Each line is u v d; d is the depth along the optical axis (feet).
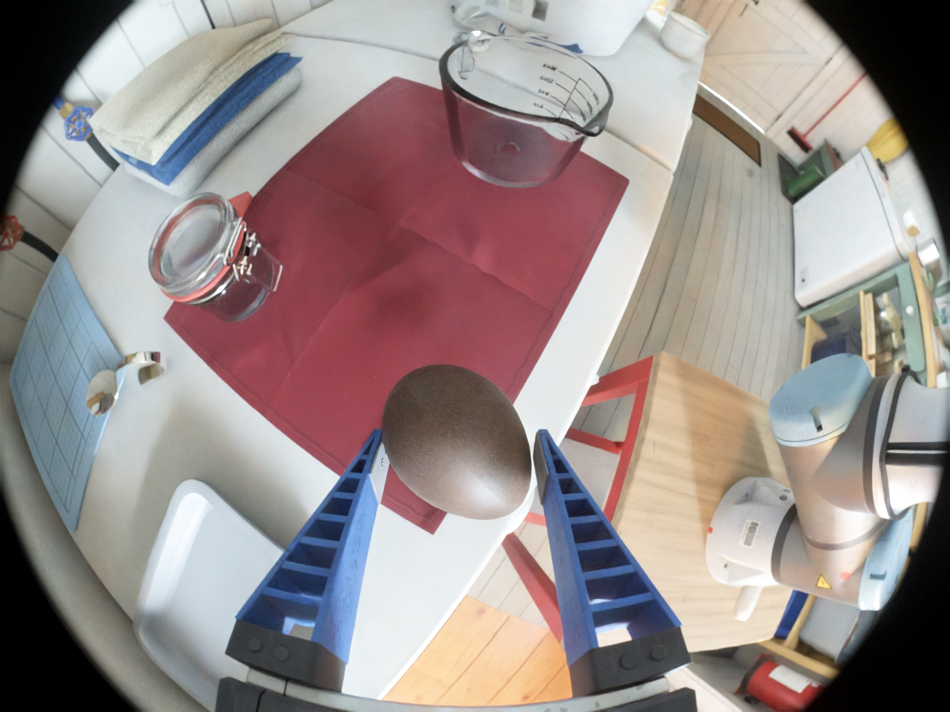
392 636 0.585
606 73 1.079
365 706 0.169
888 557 0.247
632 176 0.919
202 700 0.381
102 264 0.719
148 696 0.306
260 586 0.237
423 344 0.741
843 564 0.358
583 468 2.846
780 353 4.275
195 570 0.554
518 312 0.774
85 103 0.555
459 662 2.991
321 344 0.722
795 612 2.465
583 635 0.218
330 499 0.355
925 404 0.202
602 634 0.798
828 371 0.489
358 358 0.723
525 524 3.473
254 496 0.634
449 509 0.430
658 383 0.999
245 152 0.845
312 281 0.755
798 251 4.668
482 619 3.162
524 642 3.107
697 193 4.855
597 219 0.857
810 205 4.469
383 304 0.755
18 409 0.528
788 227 5.082
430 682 2.884
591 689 0.173
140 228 0.760
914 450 0.188
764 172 5.456
